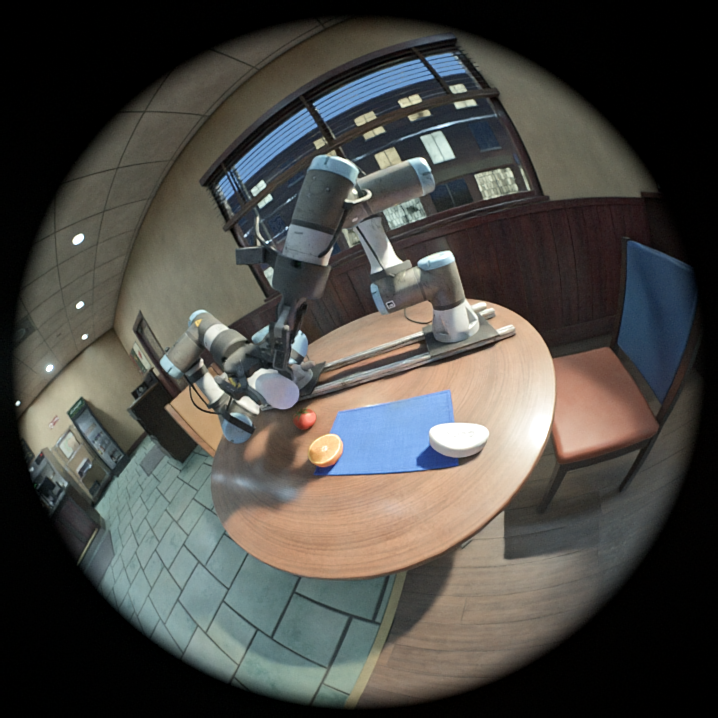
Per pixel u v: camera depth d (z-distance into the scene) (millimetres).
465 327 516
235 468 522
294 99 781
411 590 595
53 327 1233
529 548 521
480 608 413
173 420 2256
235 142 1018
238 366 366
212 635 420
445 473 303
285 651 396
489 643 258
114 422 3457
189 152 1124
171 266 1957
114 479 2826
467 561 612
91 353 3101
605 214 658
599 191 596
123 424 3683
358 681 240
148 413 1974
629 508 320
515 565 496
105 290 2183
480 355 494
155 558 951
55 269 732
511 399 352
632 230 578
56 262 692
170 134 789
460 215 1084
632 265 318
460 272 1287
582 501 522
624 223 596
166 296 2271
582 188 659
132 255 2061
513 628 268
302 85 732
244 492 432
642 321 325
